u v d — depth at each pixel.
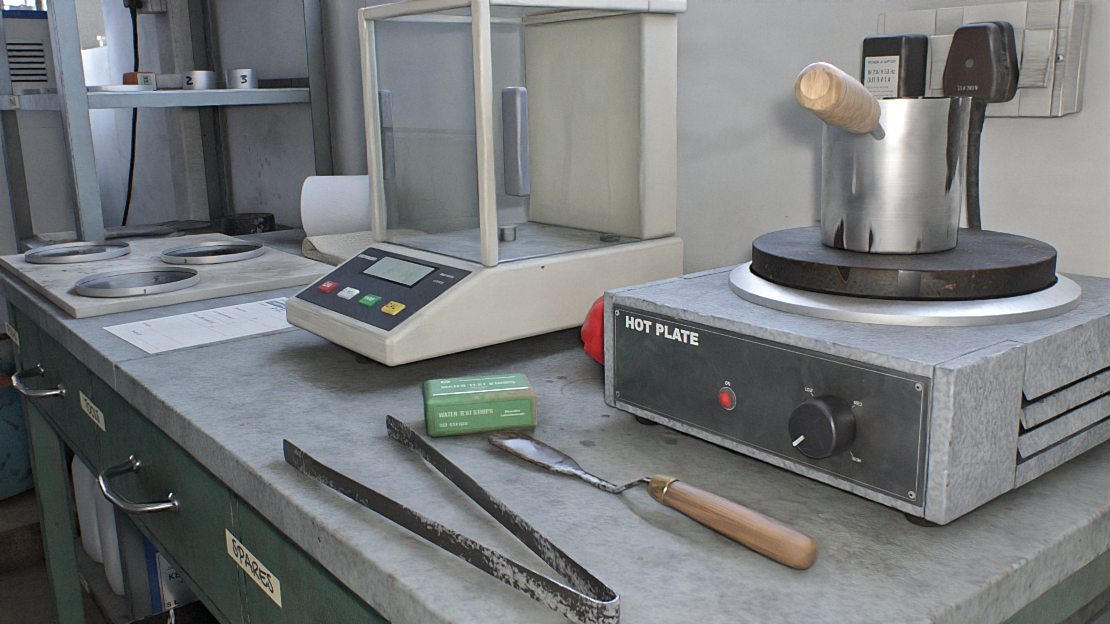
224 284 1.193
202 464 0.794
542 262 0.862
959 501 0.512
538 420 0.719
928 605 0.454
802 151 0.993
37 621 2.071
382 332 0.792
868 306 0.588
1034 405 0.548
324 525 0.555
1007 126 0.823
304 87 1.839
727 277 0.731
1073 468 0.608
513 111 0.796
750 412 0.598
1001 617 0.488
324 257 1.397
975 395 0.505
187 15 2.244
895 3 0.886
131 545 1.701
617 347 0.689
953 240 0.639
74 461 2.107
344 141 1.802
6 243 2.820
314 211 1.548
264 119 2.083
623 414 0.727
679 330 0.636
